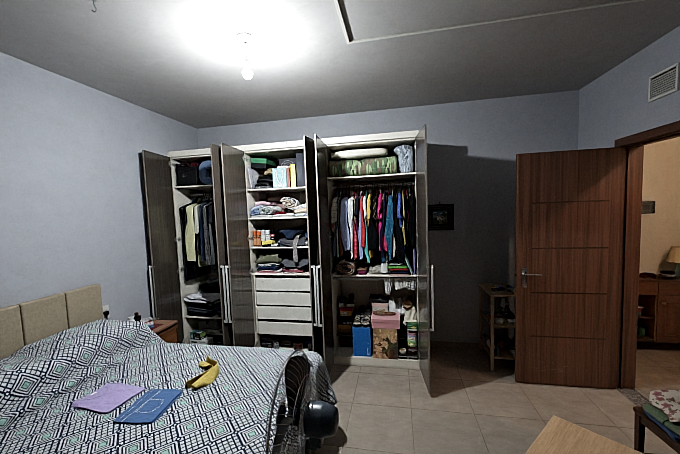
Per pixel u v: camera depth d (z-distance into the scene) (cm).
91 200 259.3
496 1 169.8
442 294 354.4
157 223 318.7
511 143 327.6
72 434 144.6
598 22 193.7
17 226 208.3
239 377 189.0
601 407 244.7
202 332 366.3
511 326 295.6
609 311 262.1
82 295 241.6
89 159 258.4
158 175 323.2
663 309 320.6
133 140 302.2
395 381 292.1
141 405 163.2
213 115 348.4
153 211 312.8
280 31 190.4
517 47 221.2
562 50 228.1
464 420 235.9
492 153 332.0
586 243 261.5
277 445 86.8
